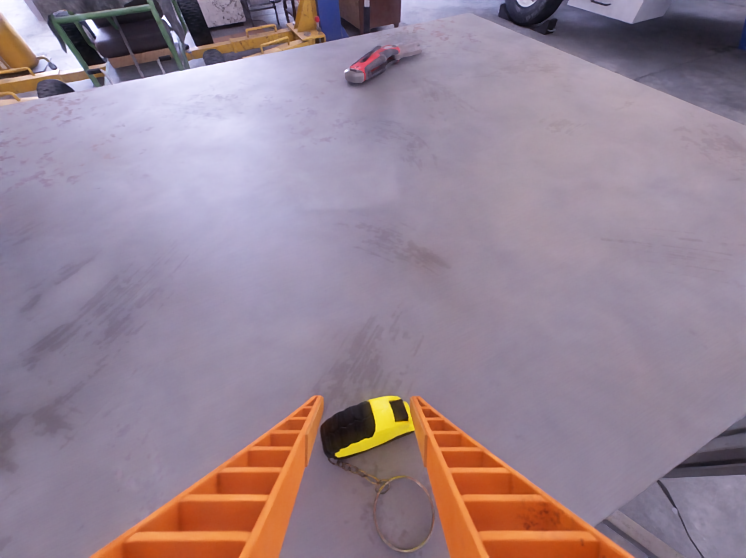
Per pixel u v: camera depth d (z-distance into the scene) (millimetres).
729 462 349
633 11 2207
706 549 750
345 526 142
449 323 202
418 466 155
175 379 186
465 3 3516
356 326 203
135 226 268
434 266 231
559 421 165
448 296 214
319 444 163
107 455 163
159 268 239
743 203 259
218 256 244
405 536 140
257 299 219
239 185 297
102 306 220
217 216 272
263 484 90
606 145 316
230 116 380
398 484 151
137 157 332
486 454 101
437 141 331
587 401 171
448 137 335
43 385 187
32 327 211
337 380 182
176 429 170
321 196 284
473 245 242
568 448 158
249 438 166
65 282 234
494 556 66
